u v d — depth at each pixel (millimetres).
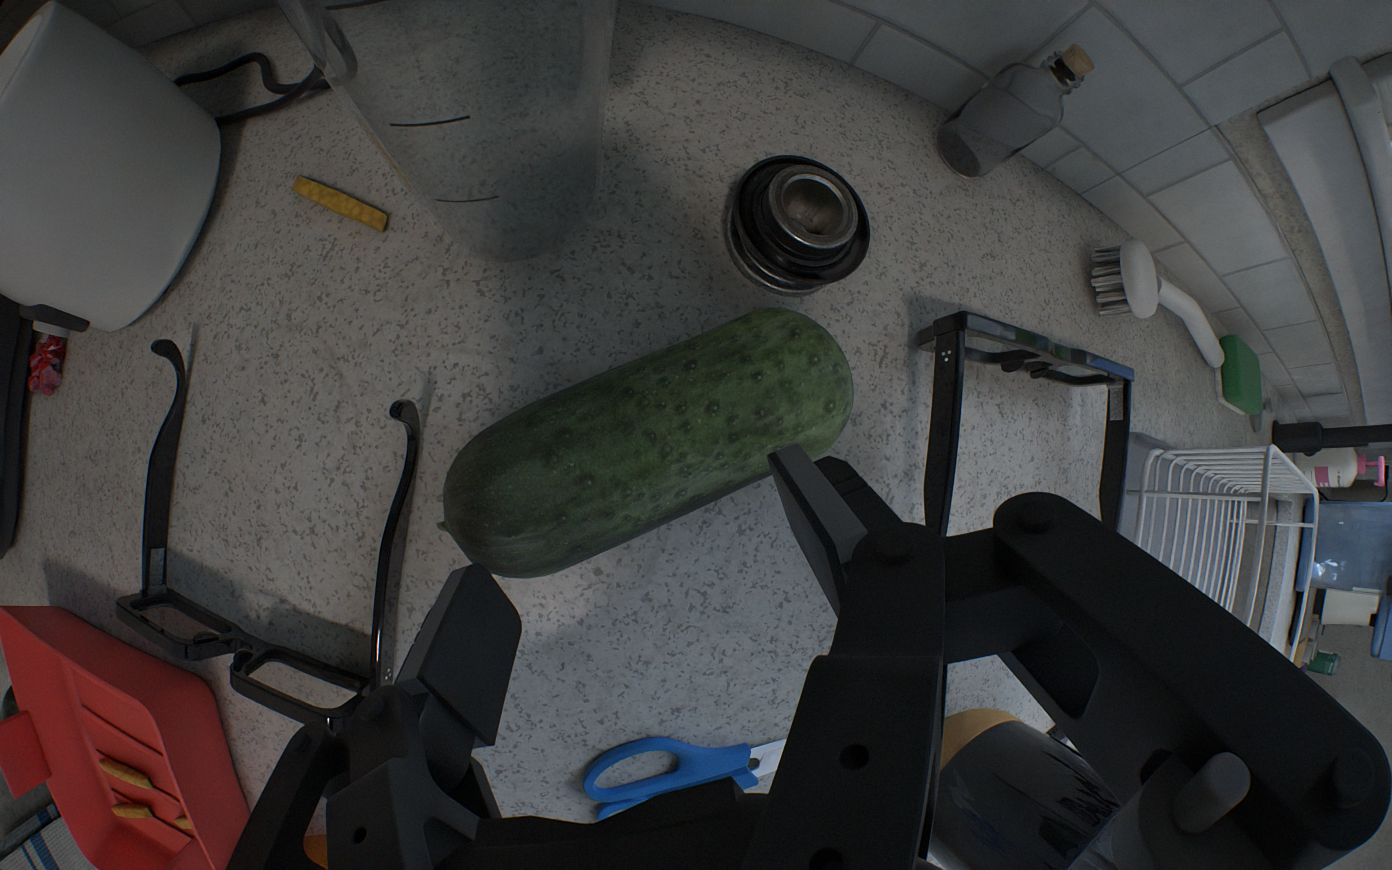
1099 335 240
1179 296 208
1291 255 169
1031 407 221
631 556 174
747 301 188
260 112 134
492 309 167
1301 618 181
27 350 81
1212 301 282
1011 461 216
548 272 172
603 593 171
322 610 146
